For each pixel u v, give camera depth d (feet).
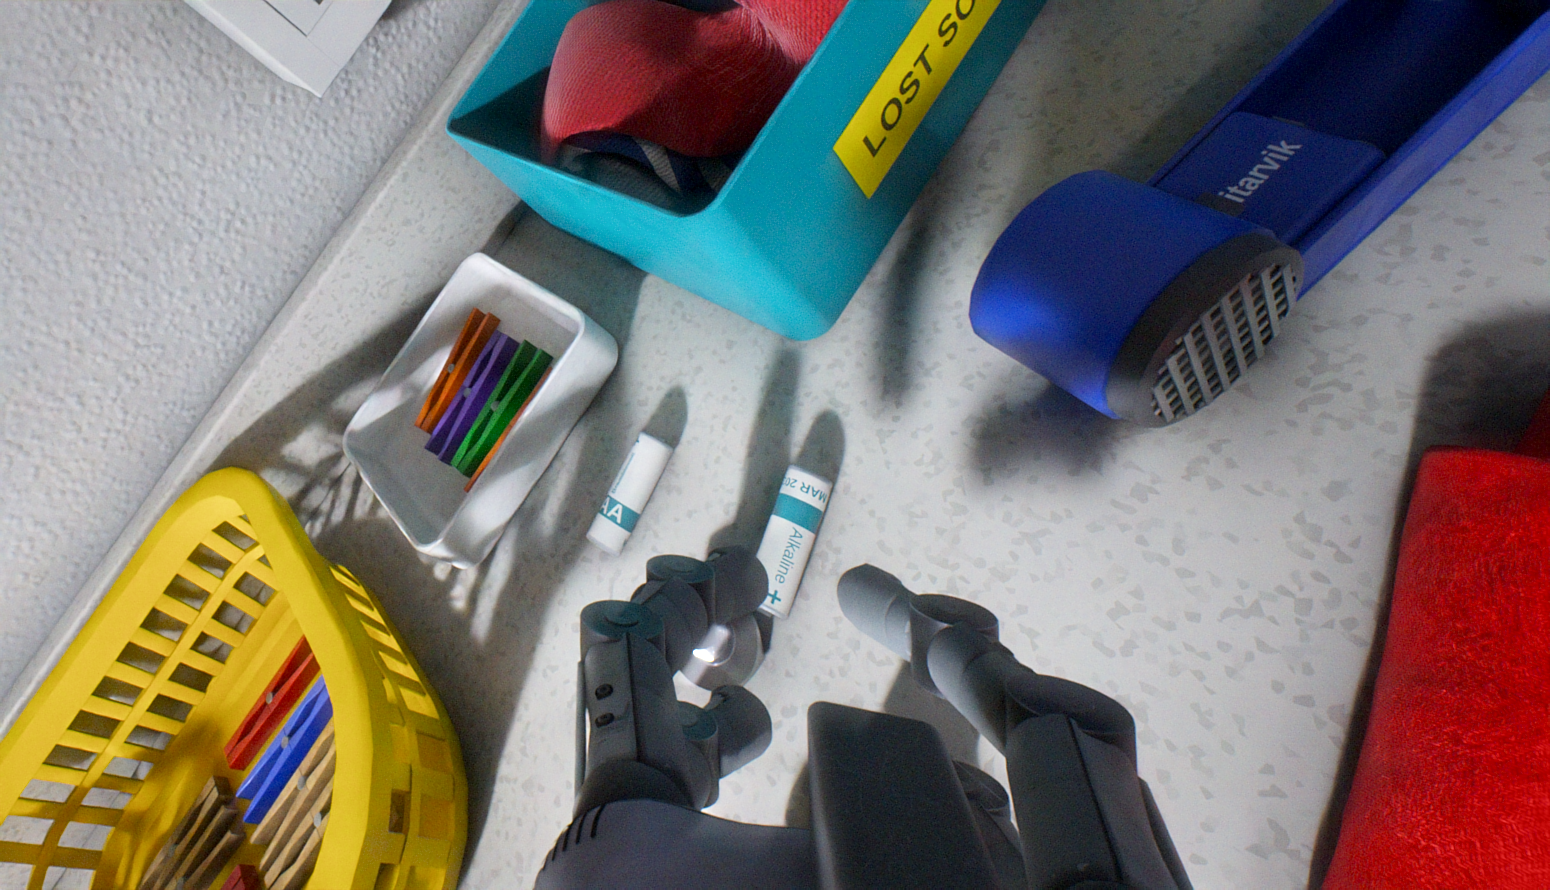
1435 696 0.527
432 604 1.209
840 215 0.940
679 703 0.654
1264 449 0.693
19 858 1.273
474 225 1.494
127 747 1.333
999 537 0.786
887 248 1.018
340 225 1.434
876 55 0.891
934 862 0.239
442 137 1.409
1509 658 0.510
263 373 1.365
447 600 1.194
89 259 1.240
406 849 0.877
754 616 0.898
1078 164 0.916
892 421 0.907
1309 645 0.621
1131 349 0.655
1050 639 0.723
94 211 1.225
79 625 1.328
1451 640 0.534
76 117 1.176
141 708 1.326
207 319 1.361
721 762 0.621
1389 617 0.576
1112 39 0.964
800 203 0.898
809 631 0.854
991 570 0.777
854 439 0.925
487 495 1.138
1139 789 0.408
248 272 1.374
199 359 1.374
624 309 1.256
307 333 1.385
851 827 0.253
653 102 1.112
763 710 0.660
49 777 1.291
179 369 1.361
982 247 0.940
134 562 1.298
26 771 1.272
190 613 1.329
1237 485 0.693
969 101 1.006
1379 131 0.742
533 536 1.150
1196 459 0.719
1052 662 0.714
